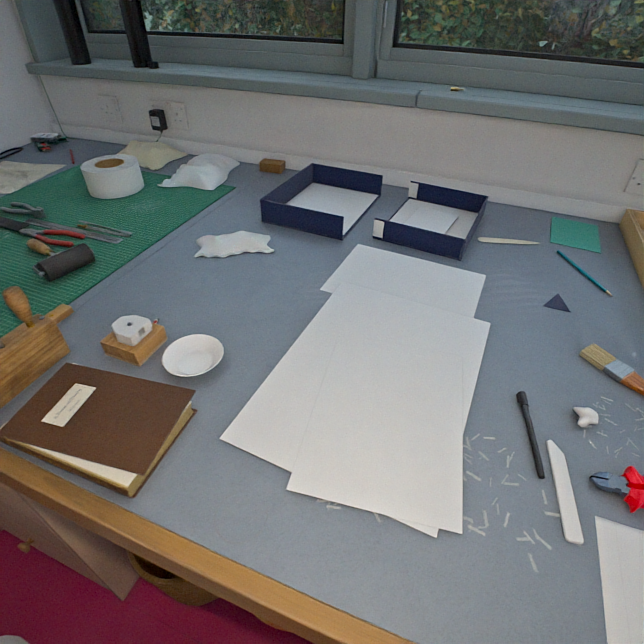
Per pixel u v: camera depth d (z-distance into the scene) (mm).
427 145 1166
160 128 1416
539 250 964
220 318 753
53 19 1442
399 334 719
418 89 1091
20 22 1412
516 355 688
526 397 603
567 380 645
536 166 1093
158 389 587
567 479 507
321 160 1295
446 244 913
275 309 775
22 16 1355
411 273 877
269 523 469
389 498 489
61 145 1542
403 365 660
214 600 1145
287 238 989
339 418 579
